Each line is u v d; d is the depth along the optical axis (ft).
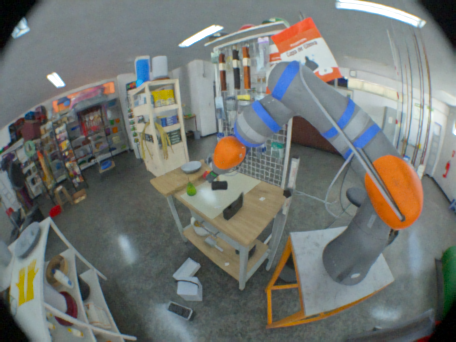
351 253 1.064
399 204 0.540
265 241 4.907
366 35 3.138
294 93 0.919
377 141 0.699
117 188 8.571
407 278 1.663
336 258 1.240
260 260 3.730
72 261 1.906
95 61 5.655
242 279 2.956
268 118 1.382
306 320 2.084
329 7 2.437
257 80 18.593
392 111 8.218
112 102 11.772
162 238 5.232
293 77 0.861
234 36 2.718
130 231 5.420
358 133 0.795
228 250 4.110
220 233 2.581
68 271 1.602
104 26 2.690
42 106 5.262
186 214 6.467
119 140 13.964
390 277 0.826
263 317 2.653
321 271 1.332
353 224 1.170
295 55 1.988
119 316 2.211
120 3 1.784
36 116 4.889
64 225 4.956
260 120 1.410
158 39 6.398
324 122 0.946
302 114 1.034
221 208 2.704
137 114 7.953
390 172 0.613
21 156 4.563
